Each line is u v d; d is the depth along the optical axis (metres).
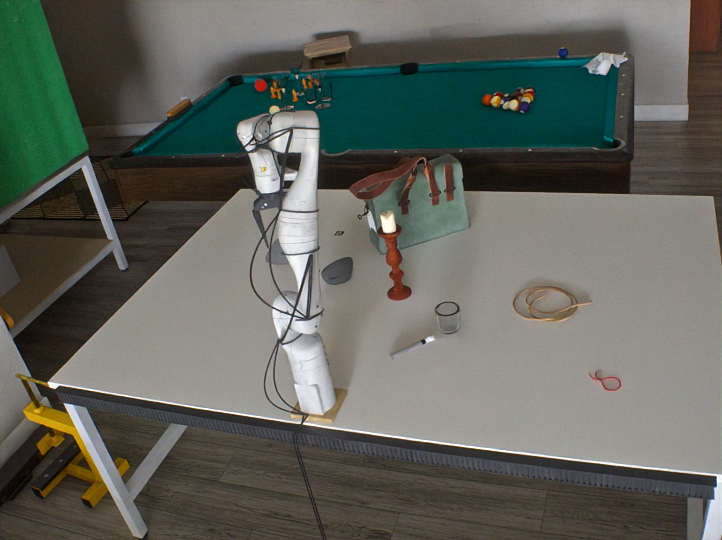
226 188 3.512
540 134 3.180
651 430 1.596
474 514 2.406
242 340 2.156
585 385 1.759
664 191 4.096
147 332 2.274
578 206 2.530
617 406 1.679
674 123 4.898
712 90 5.328
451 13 5.053
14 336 3.504
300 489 2.625
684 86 4.804
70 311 3.994
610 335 1.905
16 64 3.384
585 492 2.404
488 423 1.705
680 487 1.469
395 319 2.127
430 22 5.137
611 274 2.145
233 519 2.547
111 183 5.571
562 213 2.505
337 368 1.974
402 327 2.087
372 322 2.132
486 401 1.770
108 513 2.651
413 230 2.456
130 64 6.140
